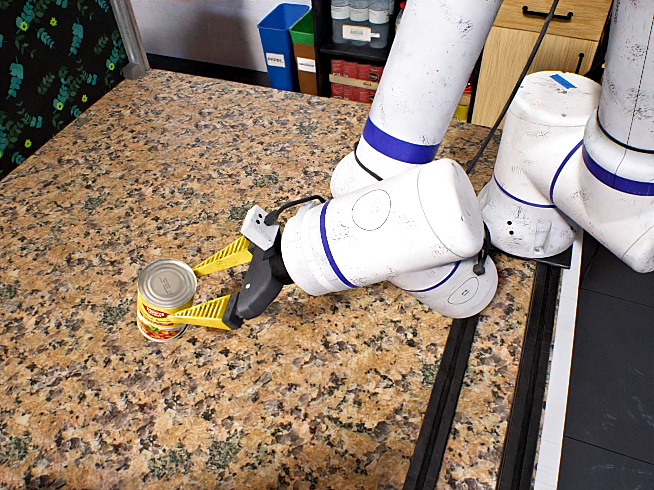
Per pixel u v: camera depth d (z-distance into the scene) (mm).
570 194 776
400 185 494
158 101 1479
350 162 701
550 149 794
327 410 819
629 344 1726
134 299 989
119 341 925
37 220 1157
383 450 771
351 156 706
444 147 1269
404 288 574
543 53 1961
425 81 572
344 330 921
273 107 1427
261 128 1360
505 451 726
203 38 3100
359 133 1324
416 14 549
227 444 788
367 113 1385
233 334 925
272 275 589
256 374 869
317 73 2428
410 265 505
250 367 878
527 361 816
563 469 1460
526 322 901
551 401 813
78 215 1161
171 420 818
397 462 758
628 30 521
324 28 2347
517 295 955
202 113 1424
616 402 1588
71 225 1140
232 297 602
